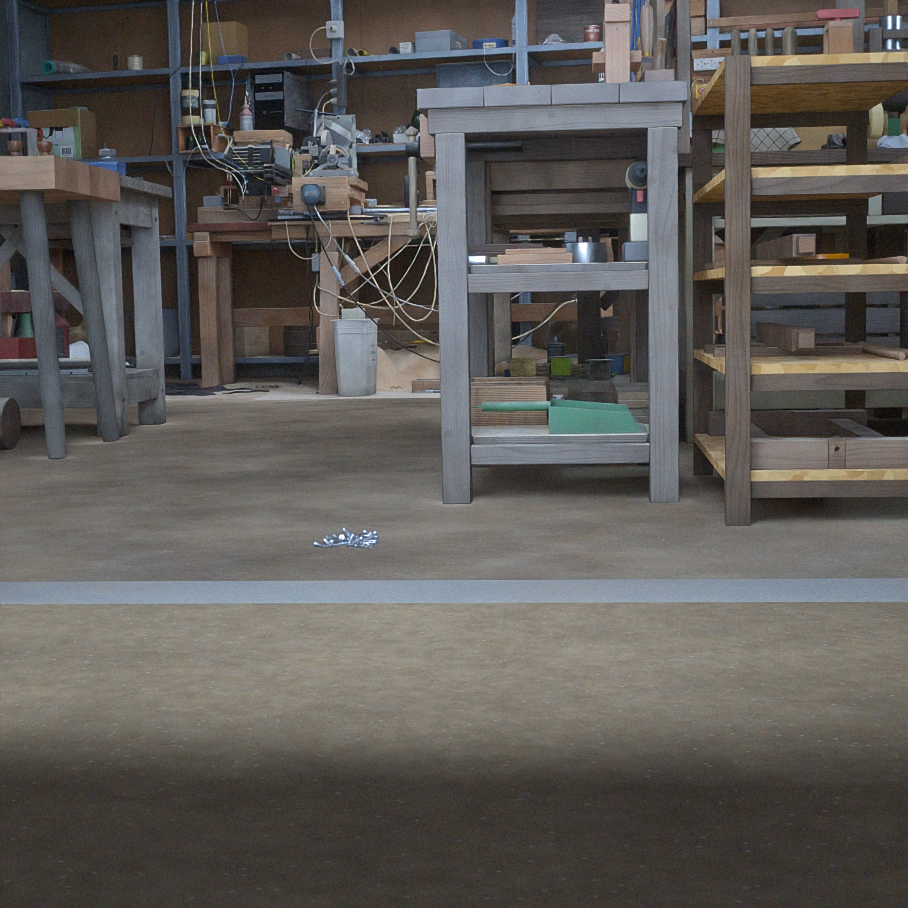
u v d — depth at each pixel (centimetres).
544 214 408.6
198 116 823.9
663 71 335.1
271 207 744.7
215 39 836.8
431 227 703.1
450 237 317.0
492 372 403.4
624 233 501.3
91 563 258.3
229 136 830.4
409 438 473.5
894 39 501.7
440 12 830.1
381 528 291.0
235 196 870.8
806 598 215.9
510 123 313.7
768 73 278.6
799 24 773.2
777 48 787.9
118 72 836.0
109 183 468.1
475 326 386.6
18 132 493.5
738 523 285.3
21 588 234.2
